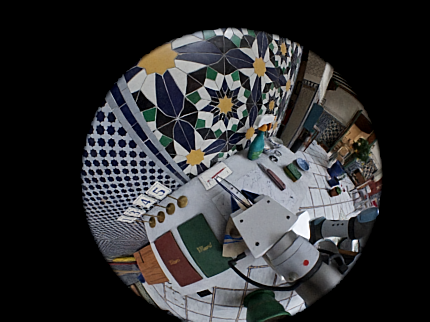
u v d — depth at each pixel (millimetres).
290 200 270
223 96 146
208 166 342
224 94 142
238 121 252
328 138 1855
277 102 262
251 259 170
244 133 327
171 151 178
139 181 143
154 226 202
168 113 104
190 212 253
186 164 250
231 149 359
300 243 54
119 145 55
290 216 93
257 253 70
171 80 52
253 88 157
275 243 73
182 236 196
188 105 120
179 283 87
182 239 191
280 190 295
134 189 138
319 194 1086
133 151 92
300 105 714
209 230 215
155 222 212
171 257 145
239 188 302
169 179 236
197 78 76
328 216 803
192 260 160
